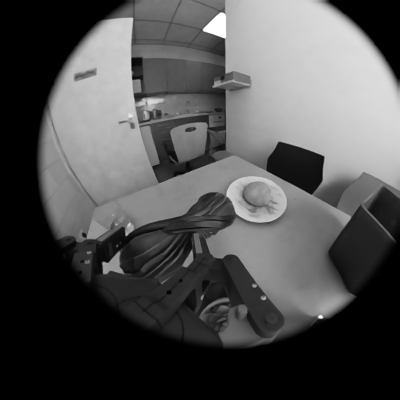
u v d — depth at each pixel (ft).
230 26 2.209
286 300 0.275
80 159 1.595
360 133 1.145
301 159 2.032
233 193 1.110
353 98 1.048
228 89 3.623
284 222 0.802
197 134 3.667
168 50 4.831
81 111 1.277
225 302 0.252
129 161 2.801
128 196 1.017
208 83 7.038
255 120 3.224
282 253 0.565
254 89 2.811
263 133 3.157
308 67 1.473
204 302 0.303
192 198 1.094
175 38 4.053
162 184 1.276
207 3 1.774
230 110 3.953
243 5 1.424
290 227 0.748
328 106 1.520
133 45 3.253
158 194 1.111
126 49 1.376
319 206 0.885
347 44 0.615
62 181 0.969
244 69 2.749
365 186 1.037
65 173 1.126
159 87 5.149
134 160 2.912
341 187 1.685
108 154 2.247
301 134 2.241
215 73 6.975
